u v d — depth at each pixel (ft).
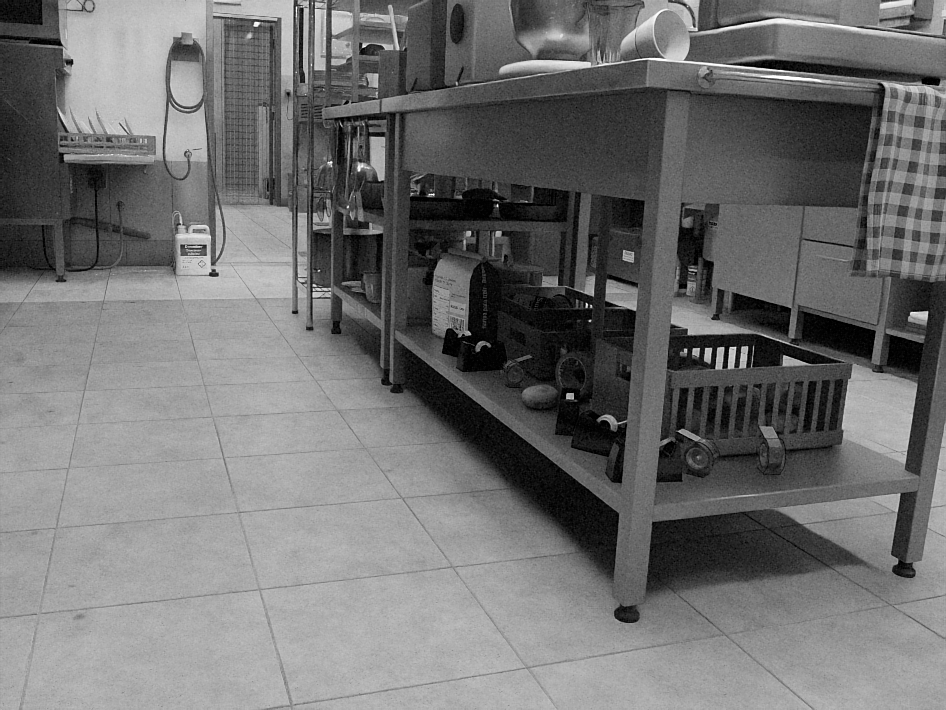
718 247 13.906
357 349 11.054
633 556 4.732
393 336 9.011
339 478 6.751
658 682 4.281
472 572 5.338
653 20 4.310
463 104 6.491
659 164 4.303
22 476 6.492
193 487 6.446
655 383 4.543
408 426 8.087
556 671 4.342
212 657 4.326
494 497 6.514
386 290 9.202
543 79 5.181
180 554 5.391
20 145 14.465
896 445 8.123
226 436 7.591
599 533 5.965
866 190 4.535
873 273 4.522
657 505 4.725
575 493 6.656
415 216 9.423
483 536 5.843
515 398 6.655
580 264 9.522
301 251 20.854
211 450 7.235
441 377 9.875
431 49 7.670
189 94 17.037
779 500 4.993
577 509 6.366
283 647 4.444
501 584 5.203
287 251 20.721
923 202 4.571
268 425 7.939
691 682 4.290
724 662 4.474
